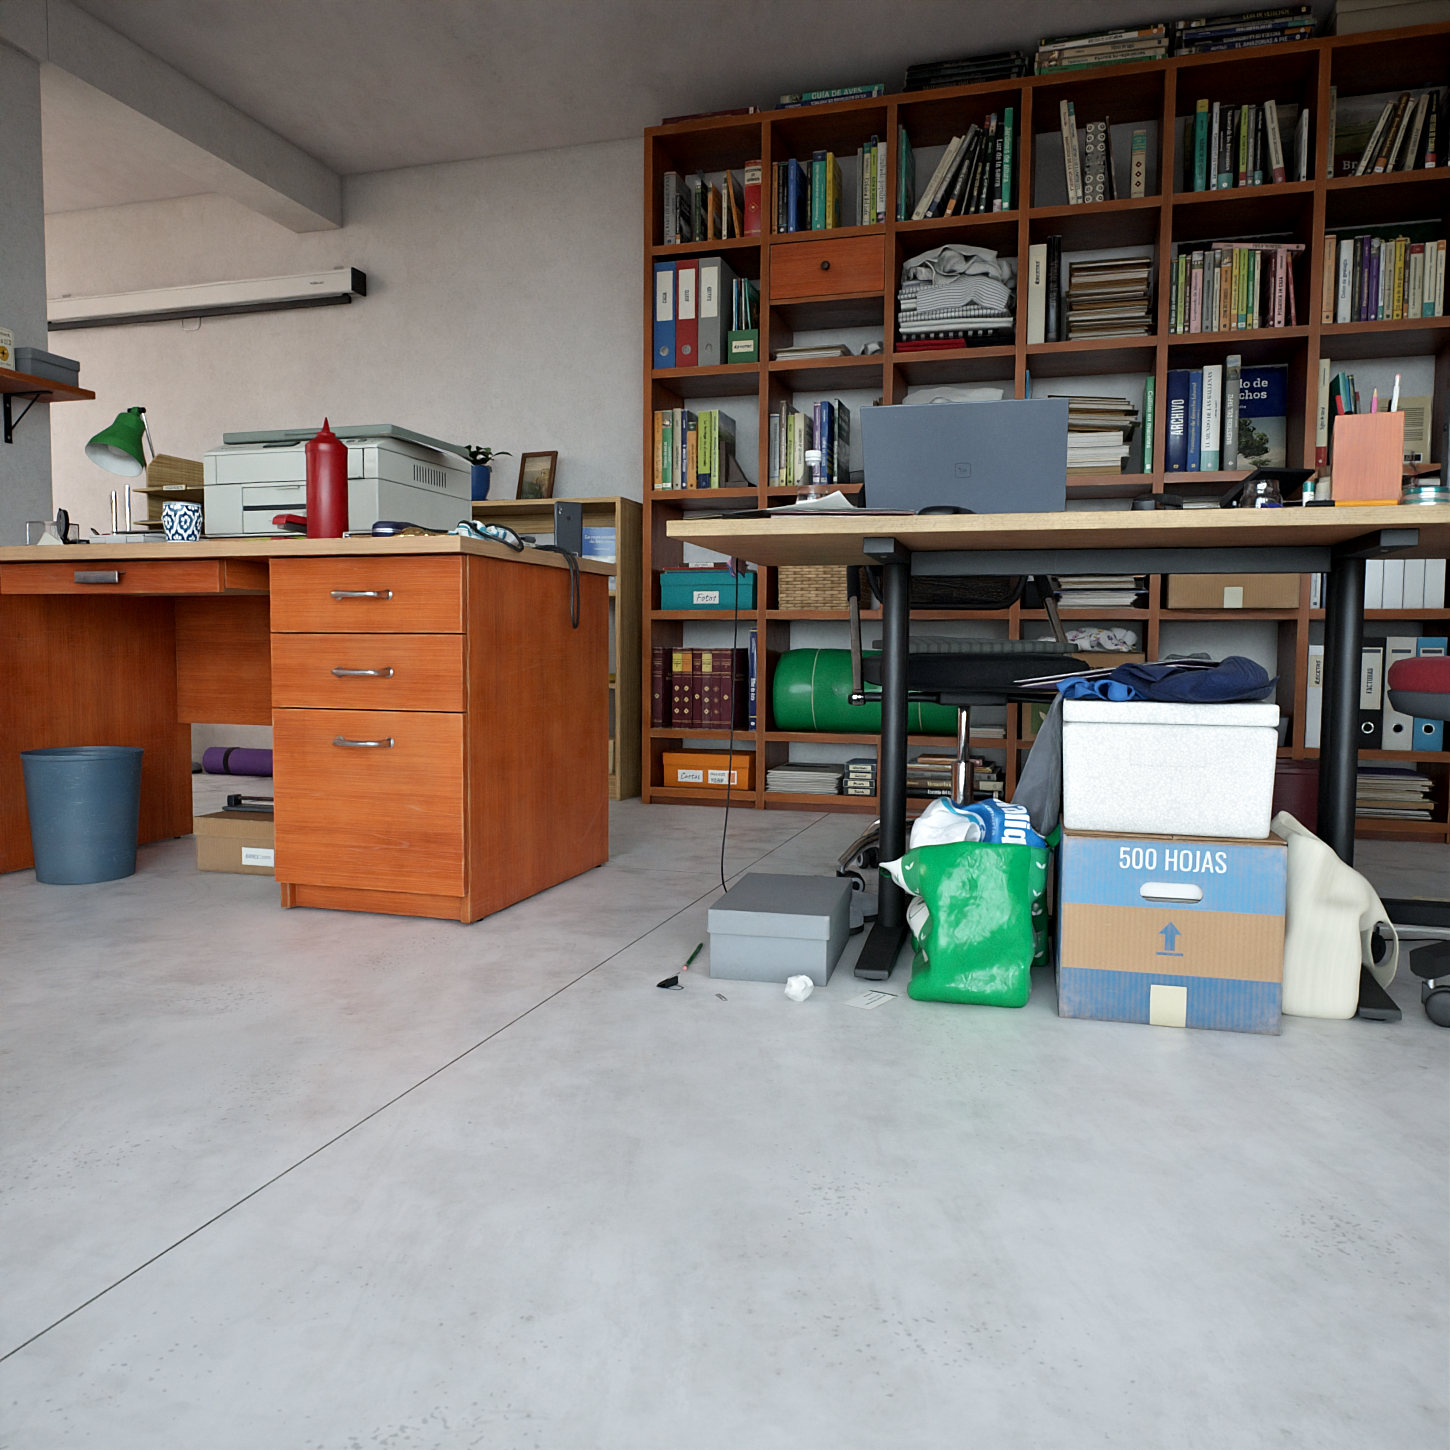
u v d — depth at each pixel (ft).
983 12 10.935
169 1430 2.608
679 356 12.587
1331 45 10.543
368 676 7.308
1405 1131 4.279
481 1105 4.458
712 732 12.682
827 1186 3.809
